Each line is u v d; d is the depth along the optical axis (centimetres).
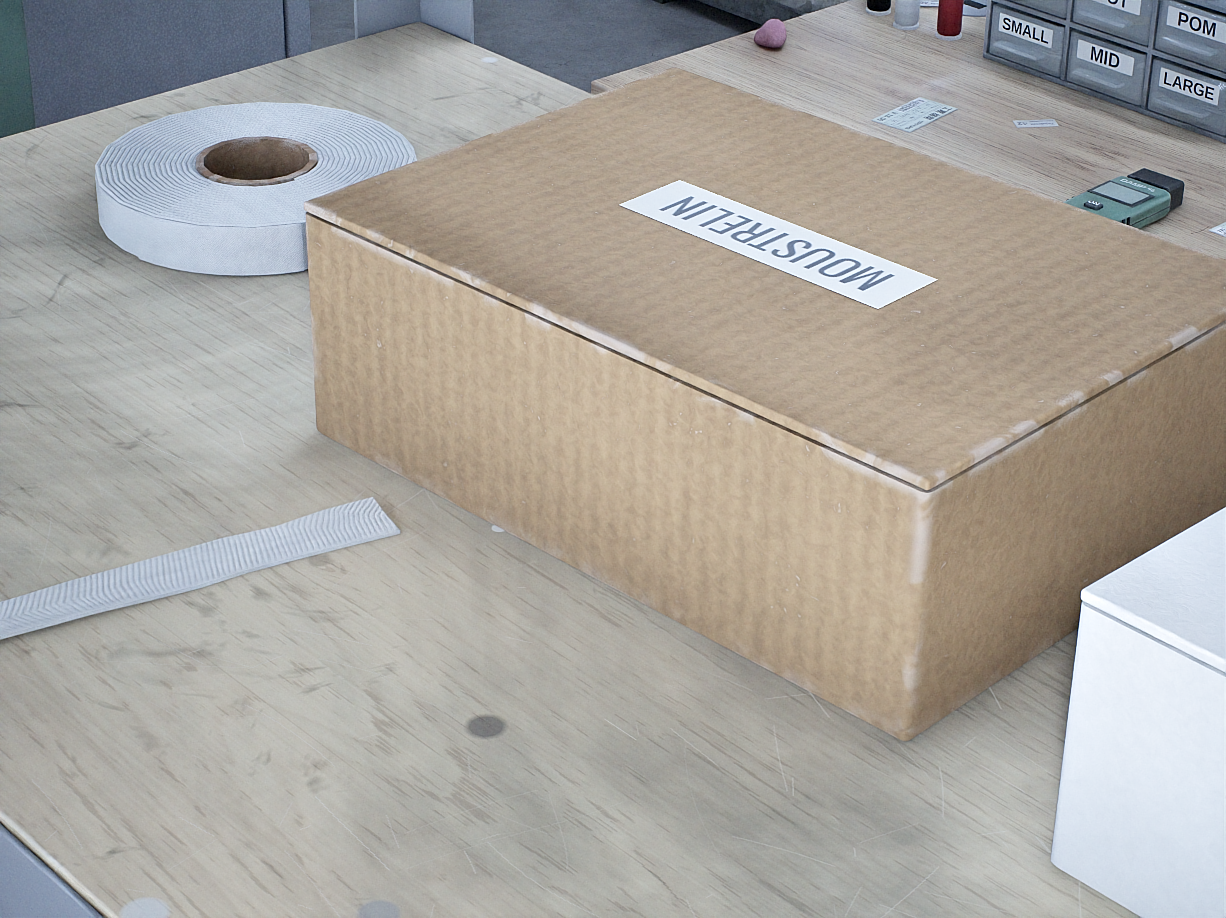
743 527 68.4
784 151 81.3
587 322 70.5
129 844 62.9
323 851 62.8
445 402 75.9
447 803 64.5
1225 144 266.3
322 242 77.5
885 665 66.4
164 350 86.3
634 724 67.6
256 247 90.7
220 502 77.5
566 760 66.2
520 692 68.8
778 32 288.2
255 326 87.9
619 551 72.5
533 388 72.7
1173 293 72.5
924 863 62.6
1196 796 58.2
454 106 105.9
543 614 72.2
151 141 97.2
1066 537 69.3
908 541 64.2
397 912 60.8
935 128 269.3
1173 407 71.2
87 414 82.3
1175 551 60.2
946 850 63.1
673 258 74.2
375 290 76.4
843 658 67.4
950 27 292.0
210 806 64.3
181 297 89.8
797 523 66.9
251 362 85.6
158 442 80.7
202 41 298.8
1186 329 70.5
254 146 97.5
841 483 65.2
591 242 75.1
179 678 69.2
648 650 70.7
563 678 69.4
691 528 70.0
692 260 74.1
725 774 65.7
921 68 284.7
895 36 293.7
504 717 67.8
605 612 72.3
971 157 262.5
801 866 62.5
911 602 64.9
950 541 64.8
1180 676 57.3
